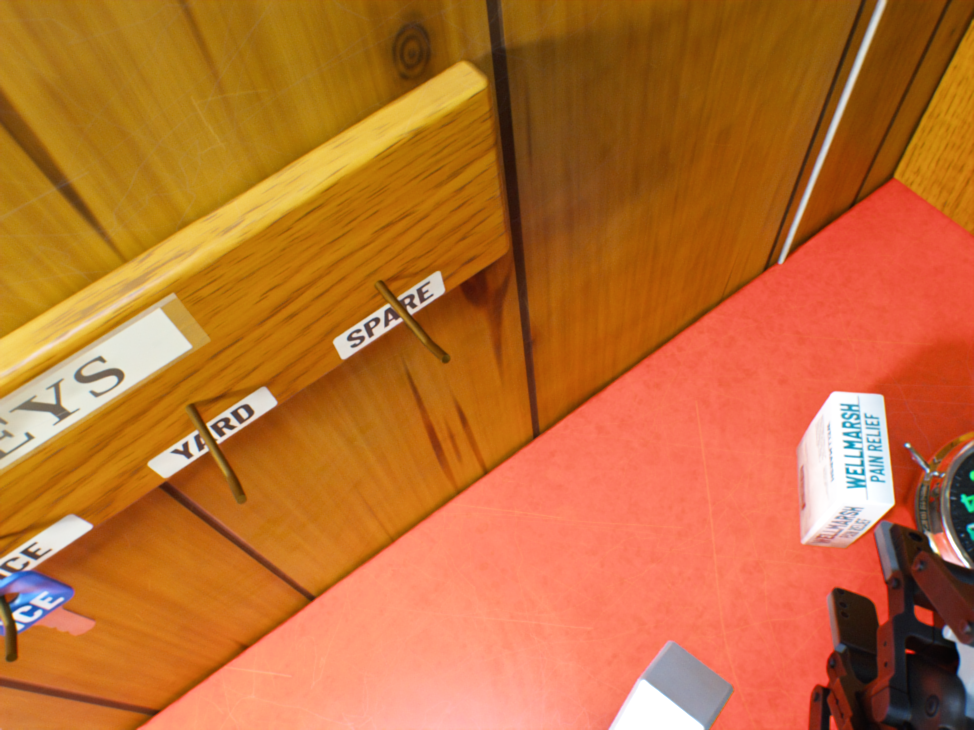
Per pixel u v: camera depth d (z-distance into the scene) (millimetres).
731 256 556
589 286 455
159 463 299
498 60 283
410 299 322
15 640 249
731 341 587
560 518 541
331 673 512
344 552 517
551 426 582
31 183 211
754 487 536
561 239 399
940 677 300
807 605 500
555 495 549
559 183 362
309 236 261
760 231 555
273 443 373
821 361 572
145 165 228
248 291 263
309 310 289
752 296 601
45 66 192
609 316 503
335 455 417
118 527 346
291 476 405
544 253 398
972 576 330
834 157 540
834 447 457
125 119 214
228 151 241
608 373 575
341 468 432
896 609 342
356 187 258
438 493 543
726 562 517
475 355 432
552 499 548
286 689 510
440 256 314
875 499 439
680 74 358
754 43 376
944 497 474
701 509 534
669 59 344
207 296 253
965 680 294
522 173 339
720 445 552
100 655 419
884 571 366
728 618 501
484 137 279
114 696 464
